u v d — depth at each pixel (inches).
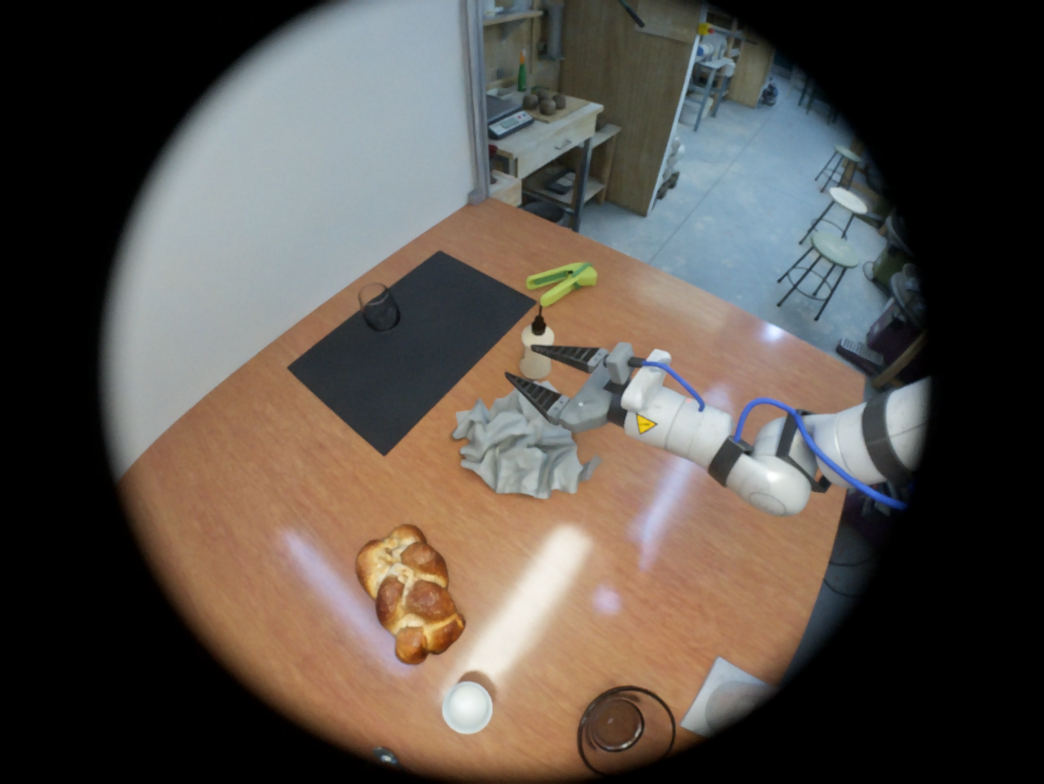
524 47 78.41
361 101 29.53
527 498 26.60
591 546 24.70
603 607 22.50
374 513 25.91
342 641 21.13
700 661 20.40
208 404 30.89
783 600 22.10
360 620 21.91
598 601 22.71
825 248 73.97
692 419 15.53
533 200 113.03
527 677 20.26
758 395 31.51
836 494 26.15
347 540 24.78
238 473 27.32
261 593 22.45
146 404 26.67
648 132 90.43
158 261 22.86
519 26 73.40
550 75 91.07
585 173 86.53
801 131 162.25
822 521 25.02
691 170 127.09
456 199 46.47
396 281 39.79
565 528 25.40
